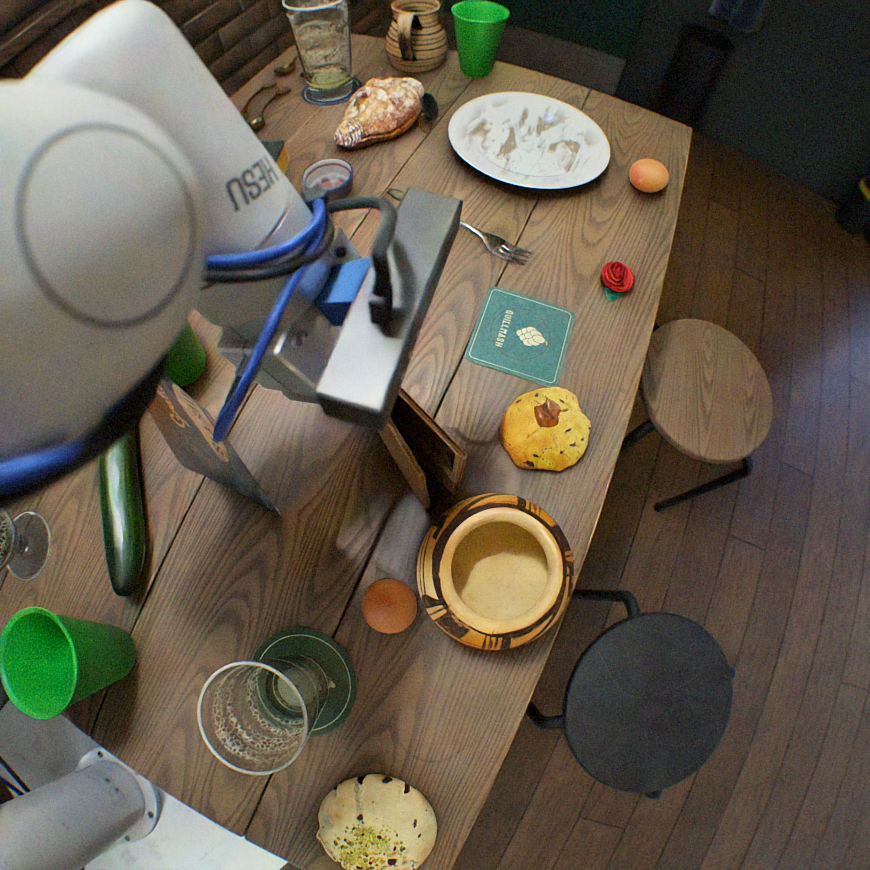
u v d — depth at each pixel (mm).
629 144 570
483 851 883
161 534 384
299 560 383
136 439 412
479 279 479
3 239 56
